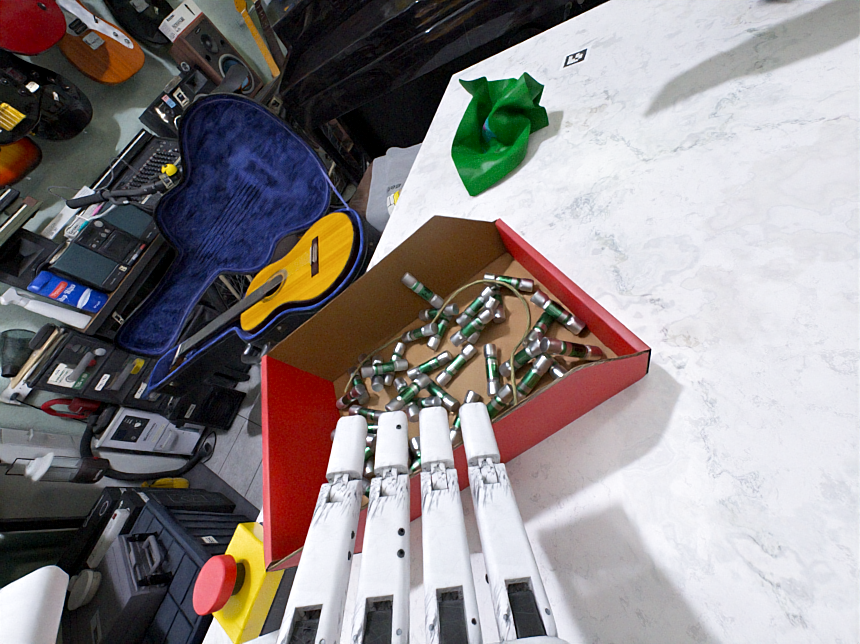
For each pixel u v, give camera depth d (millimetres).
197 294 1099
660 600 184
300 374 360
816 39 297
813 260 221
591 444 237
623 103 383
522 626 78
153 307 1100
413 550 265
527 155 428
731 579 174
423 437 133
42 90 1363
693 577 182
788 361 204
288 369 347
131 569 870
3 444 1252
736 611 169
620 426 233
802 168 252
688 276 257
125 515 1107
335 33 1176
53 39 1276
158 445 1632
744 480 189
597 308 227
